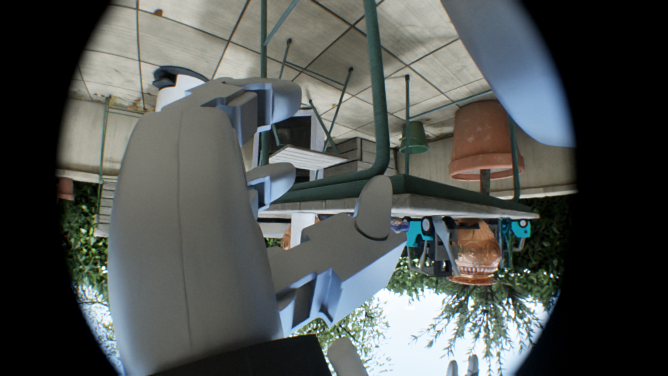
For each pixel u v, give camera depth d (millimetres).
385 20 897
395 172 2520
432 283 2568
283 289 64
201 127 69
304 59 1163
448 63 1122
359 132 2129
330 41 1032
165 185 51
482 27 59
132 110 1700
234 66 1223
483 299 1208
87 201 1838
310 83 1376
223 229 51
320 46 1066
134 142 58
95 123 1530
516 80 57
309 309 80
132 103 1603
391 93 1449
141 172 51
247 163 2249
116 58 1081
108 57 1061
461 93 1384
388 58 1125
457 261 487
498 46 57
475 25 60
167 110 73
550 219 1694
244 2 825
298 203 374
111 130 1600
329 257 75
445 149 2169
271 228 1308
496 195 1740
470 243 473
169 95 1220
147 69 1211
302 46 1069
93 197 1743
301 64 1203
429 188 282
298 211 381
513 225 693
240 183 62
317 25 941
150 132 62
